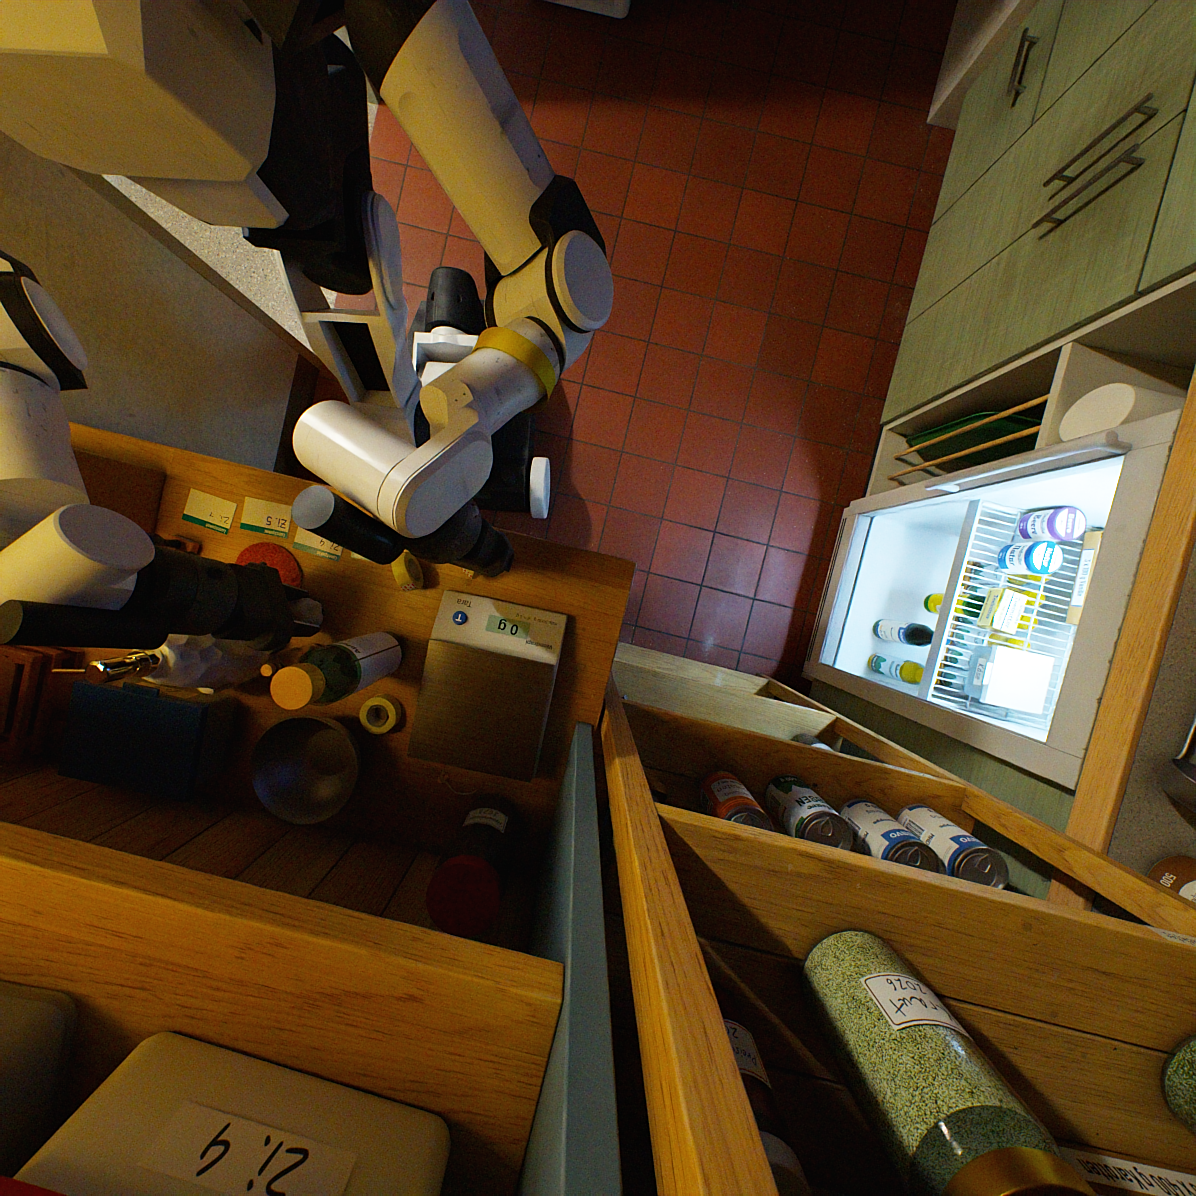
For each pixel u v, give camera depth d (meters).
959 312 1.112
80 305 0.802
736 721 1.012
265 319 1.197
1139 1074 0.353
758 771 0.672
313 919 0.224
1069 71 0.954
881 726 1.040
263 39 0.323
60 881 0.215
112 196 0.807
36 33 0.267
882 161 1.417
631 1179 0.341
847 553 1.291
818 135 1.418
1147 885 0.455
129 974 0.216
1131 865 0.569
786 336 1.437
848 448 1.444
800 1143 0.358
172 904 0.215
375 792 0.620
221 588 0.438
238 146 0.346
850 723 0.959
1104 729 0.592
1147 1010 0.352
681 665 1.371
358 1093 0.213
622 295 1.440
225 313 1.083
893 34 1.406
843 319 1.433
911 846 0.566
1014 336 0.932
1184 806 0.566
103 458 0.530
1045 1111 0.355
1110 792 0.571
